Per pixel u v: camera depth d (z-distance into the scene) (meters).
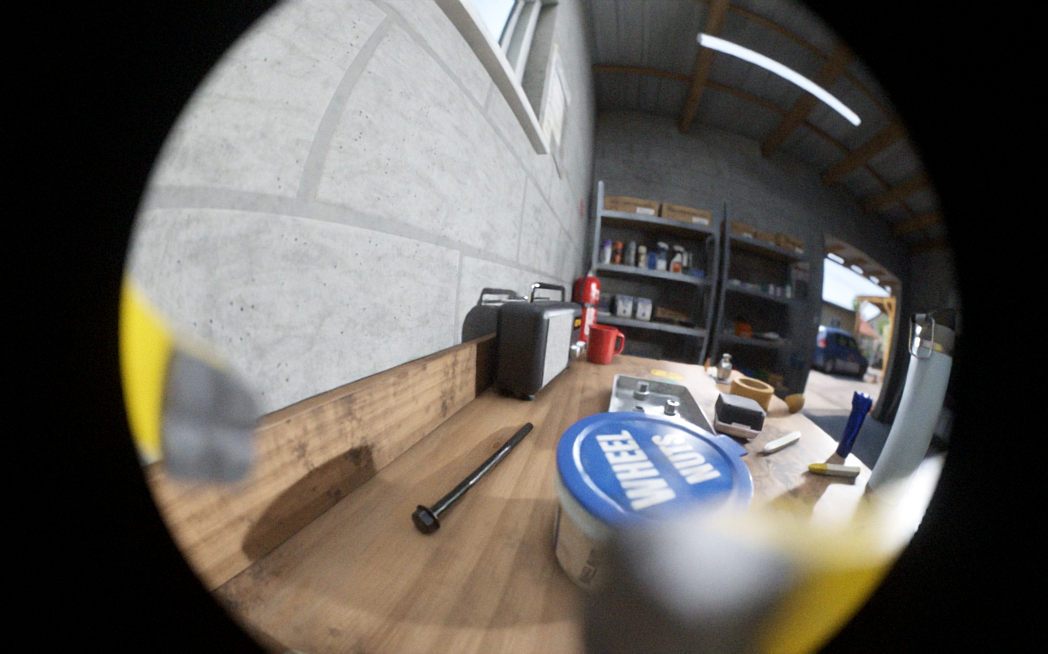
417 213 0.226
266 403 0.096
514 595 0.097
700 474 0.111
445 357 0.286
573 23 0.589
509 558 0.127
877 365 5.184
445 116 0.213
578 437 0.149
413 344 0.257
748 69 0.754
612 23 0.832
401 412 0.216
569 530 0.110
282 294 0.106
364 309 0.184
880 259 1.082
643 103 1.702
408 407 0.226
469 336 0.384
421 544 0.123
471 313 0.380
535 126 0.411
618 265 1.788
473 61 0.209
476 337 0.408
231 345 0.070
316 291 0.134
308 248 0.120
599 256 2.098
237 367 0.075
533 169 0.532
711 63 0.809
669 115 1.775
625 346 2.270
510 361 0.377
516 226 0.501
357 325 0.179
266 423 0.085
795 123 0.875
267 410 0.096
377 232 0.182
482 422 0.311
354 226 0.157
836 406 2.093
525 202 0.526
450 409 0.308
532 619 0.081
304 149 0.088
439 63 0.162
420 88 0.160
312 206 0.114
